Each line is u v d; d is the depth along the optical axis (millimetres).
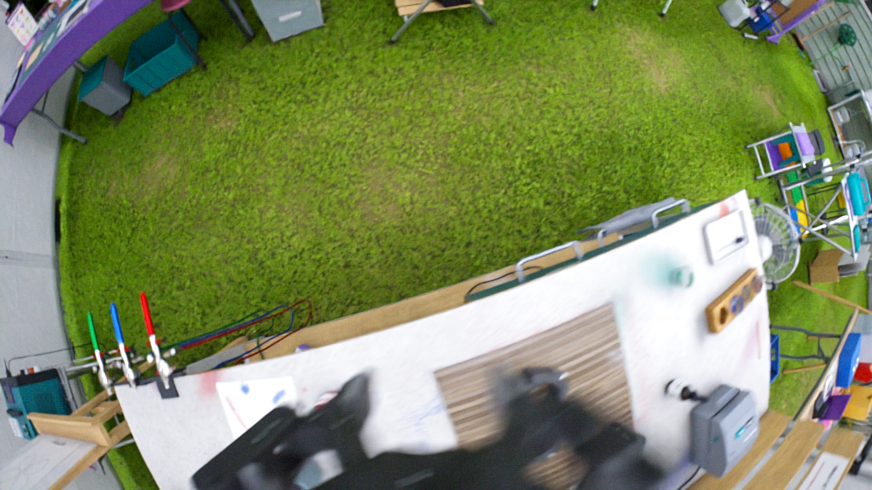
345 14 1302
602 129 1361
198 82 1195
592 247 1069
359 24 1312
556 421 102
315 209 1172
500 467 63
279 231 1155
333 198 1194
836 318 1518
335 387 415
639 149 1372
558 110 1345
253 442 75
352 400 115
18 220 600
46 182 842
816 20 1589
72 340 931
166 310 1059
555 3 1451
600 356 454
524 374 434
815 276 1391
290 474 83
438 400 426
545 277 464
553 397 420
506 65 1352
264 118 1201
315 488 61
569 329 455
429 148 1263
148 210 1104
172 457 355
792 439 327
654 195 1339
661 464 56
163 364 298
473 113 1302
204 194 1147
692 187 1363
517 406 106
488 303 451
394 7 1335
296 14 1127
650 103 1405
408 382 426
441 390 426
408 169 1244
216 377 394
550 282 464
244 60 1237
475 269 1213
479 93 1299
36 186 754
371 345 428
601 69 1413
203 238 1125
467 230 1237
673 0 1614
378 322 970
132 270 1047
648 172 1361
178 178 1133
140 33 1183
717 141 1426
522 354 444
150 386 372
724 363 481
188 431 371
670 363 468
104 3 477
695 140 1432
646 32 1511
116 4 525
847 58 1332
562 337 452
